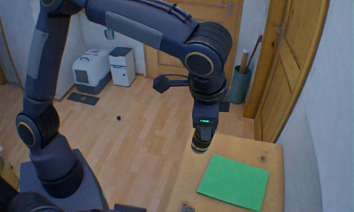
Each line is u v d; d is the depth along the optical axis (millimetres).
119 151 1726
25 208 105
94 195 463
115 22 276
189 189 636
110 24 283
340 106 257
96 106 2153
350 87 229
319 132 323
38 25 286
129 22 269
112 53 2161
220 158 719
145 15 264
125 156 1690
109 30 2147
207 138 454
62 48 361
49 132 416
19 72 2082
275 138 858
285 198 590
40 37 293
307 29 844
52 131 433
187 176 674
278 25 1360
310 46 575
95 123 1962
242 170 679
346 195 180
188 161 721
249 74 1990
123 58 2145
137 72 2585
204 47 255
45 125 400
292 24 1096
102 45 2417
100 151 1710
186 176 674
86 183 487
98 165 1597
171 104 2208
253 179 649
